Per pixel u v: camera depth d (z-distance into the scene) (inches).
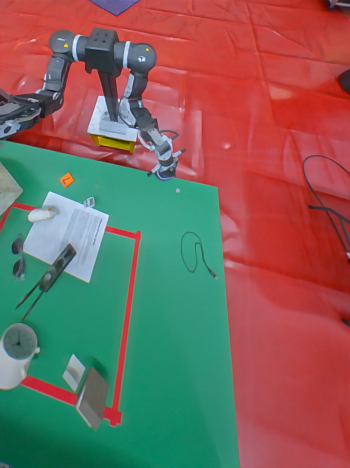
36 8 108.69
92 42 21.50
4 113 13.33
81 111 69.25
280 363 36.72
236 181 55.67
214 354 20.02
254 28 98.47
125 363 19.66
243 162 58.85
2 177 27.12
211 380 19.08
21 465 16.50
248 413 33.56
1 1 112.95
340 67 82.51
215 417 17.88
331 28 98.69
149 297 22.44
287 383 35.40
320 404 34.11
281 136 63.87
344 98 73.00
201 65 82.93
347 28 98.73
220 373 19.32
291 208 51.75
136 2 112.13
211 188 29.27
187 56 86.18
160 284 23.08
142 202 28.14
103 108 49.58
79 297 22.42
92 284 23.06
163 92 74.37
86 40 22.78
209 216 27.15
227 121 67.08
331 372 36.13
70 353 20.03
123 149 61.10
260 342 38.21
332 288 42.75
